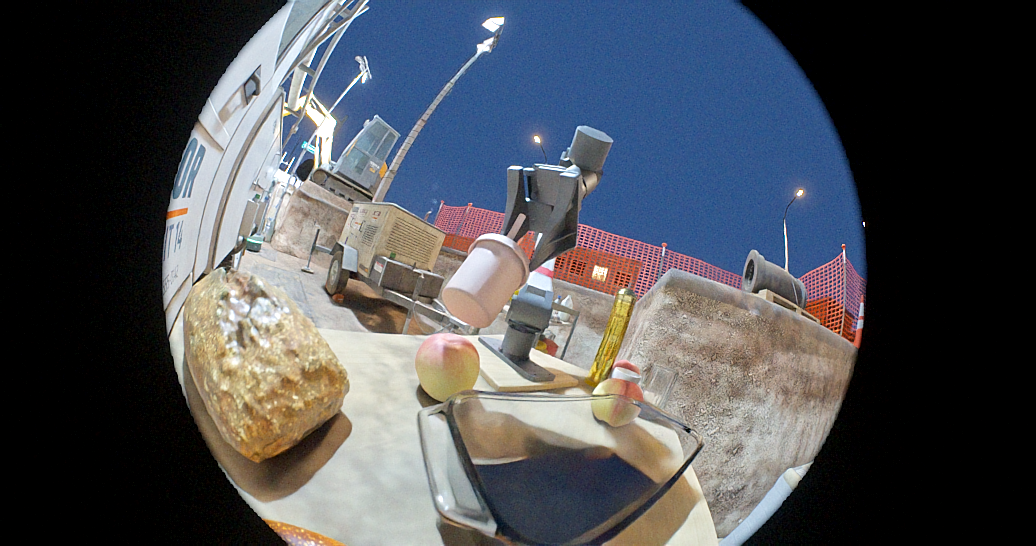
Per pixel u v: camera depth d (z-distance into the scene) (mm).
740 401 573
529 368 387
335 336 232
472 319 233
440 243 3094
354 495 54
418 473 102
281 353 68
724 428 541
